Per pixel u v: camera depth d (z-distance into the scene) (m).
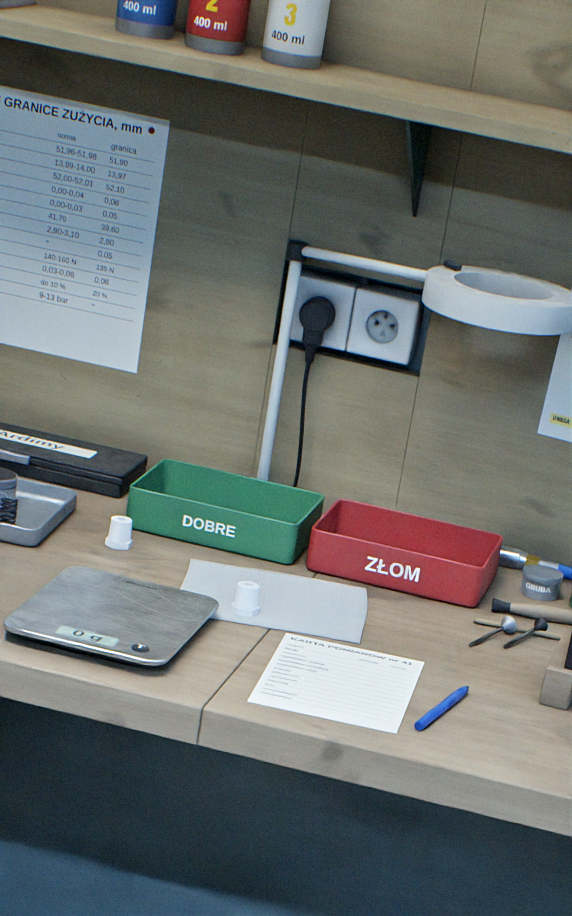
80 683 2.349
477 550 2.841
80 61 2.811
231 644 2.499
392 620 2.650
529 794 2.294
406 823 3.123
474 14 2.700
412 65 2.735
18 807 3.233
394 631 2.619
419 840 3.128
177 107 2.808
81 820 3.220
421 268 2.818
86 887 3.256
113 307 2.912
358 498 2.938
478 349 2.840
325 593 2.688
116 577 2.570
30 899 3.281
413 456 2.904
